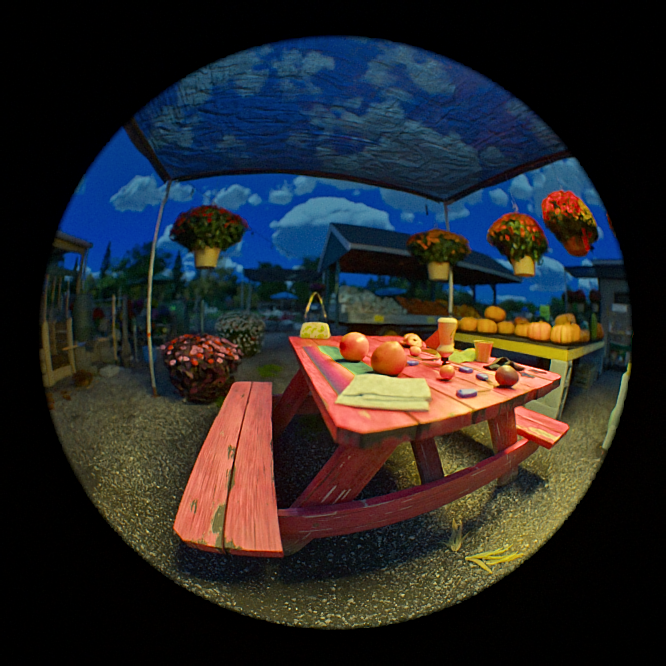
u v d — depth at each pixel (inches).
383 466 51.41
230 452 30.94
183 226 67.25
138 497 25.14
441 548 23.14
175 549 17.12
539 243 55.48
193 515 16.16
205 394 81.92
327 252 244.09
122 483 25.99
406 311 197.55
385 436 15.22
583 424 43.32
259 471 27.43
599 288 140.92
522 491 30.16
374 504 23.67
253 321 171.02
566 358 49.49
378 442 15.14
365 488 43.29
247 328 165.12
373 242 181.27
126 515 17.96
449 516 30.84
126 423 51.91
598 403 51.30
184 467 42.05
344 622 9.76
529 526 18.73
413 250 110.04
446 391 22.22
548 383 20.77
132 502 22.51
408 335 51.80
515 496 29.73
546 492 25.19
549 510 19.35
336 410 18.25
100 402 57.52
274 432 61.52
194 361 70.05
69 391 51.07
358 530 23.64
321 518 22.15
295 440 63.74
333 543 27.61
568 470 27.43
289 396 61.69
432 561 20.54
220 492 21.54
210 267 82.64
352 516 23.09
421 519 31.72
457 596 10.64
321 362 35.58
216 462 27.63
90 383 70.49
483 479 28.63
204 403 82.23
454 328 31.84
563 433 26.39
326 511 22.47
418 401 18.99
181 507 16.66
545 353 59.18
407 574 18.80
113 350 111.96
